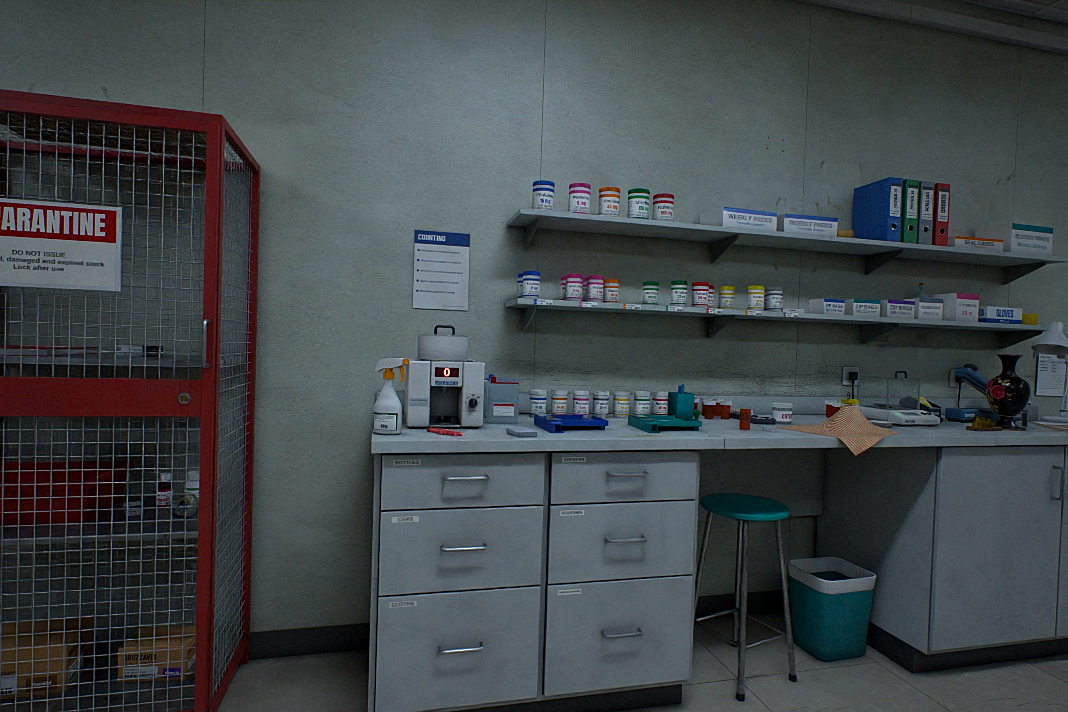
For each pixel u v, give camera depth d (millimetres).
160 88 2018
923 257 2733
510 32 2306
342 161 2168
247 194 2093
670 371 2511
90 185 1976
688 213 2512
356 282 2191
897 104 2757
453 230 2273
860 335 2742
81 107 1536
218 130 1596
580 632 1786
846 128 2692
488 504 1706
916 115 2785
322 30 2139
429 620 1674
